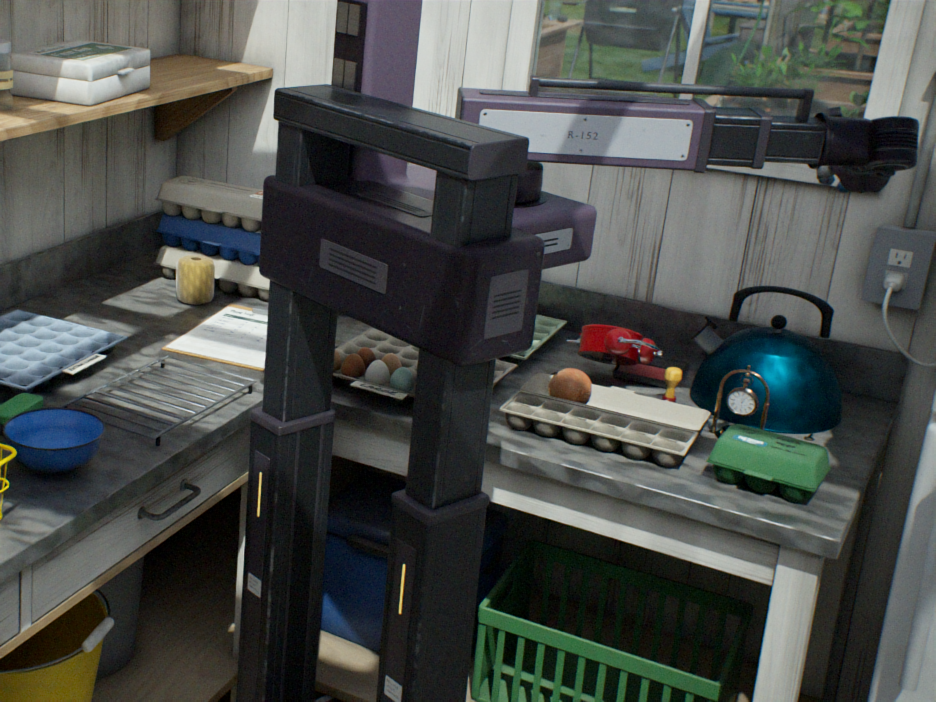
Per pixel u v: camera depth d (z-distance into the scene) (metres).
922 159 2.392
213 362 2.511
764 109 6.379
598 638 2.763
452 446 1.940
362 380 2.392
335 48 2.123
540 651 2.491
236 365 2.499
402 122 1.888
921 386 2.510
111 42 2.870
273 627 2.328
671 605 2.857
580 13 15.580
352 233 1.989
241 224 2.877
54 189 2.807
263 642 2.336
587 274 2.755
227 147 3.102
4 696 2.179
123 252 3.040
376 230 1.946
